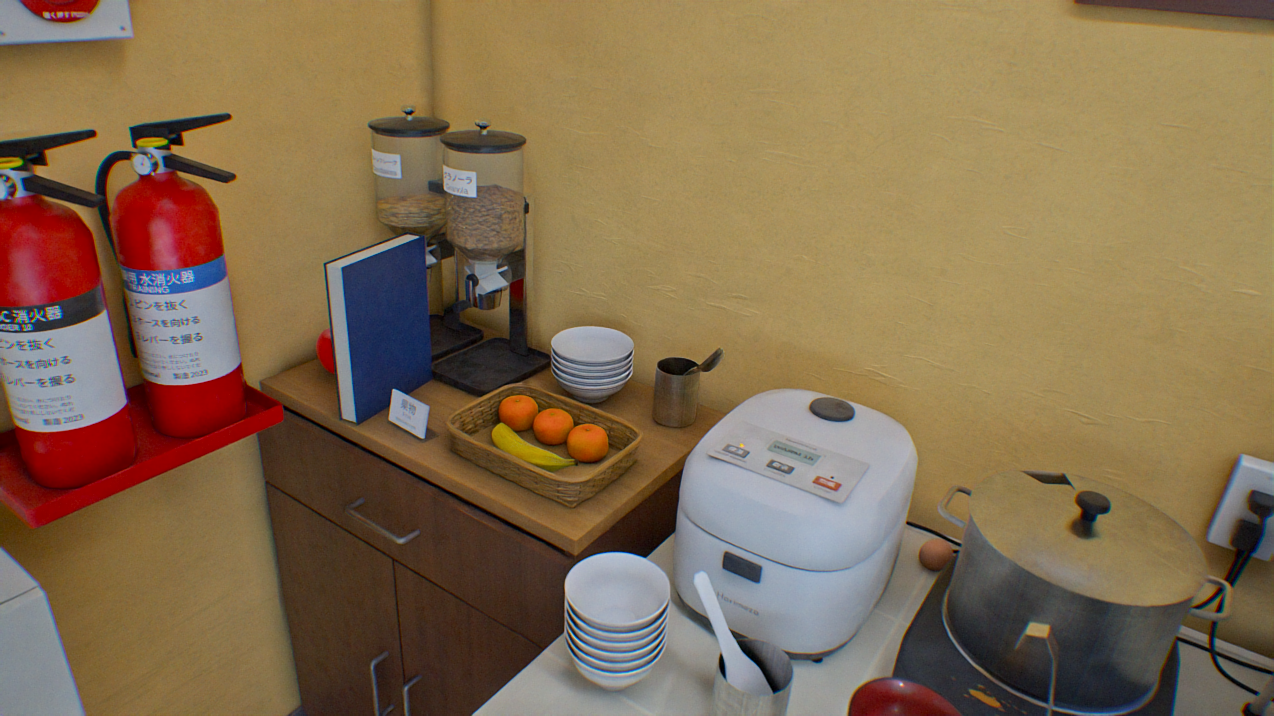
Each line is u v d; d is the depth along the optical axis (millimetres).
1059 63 990
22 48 1030
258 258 1396
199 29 1208
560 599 1102
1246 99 895
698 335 1428
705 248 1364
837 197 1206
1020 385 1139
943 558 1137
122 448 1097
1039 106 1017
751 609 966
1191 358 1006
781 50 1185
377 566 1355
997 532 886
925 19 1061
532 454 1187
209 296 1136
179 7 1176
